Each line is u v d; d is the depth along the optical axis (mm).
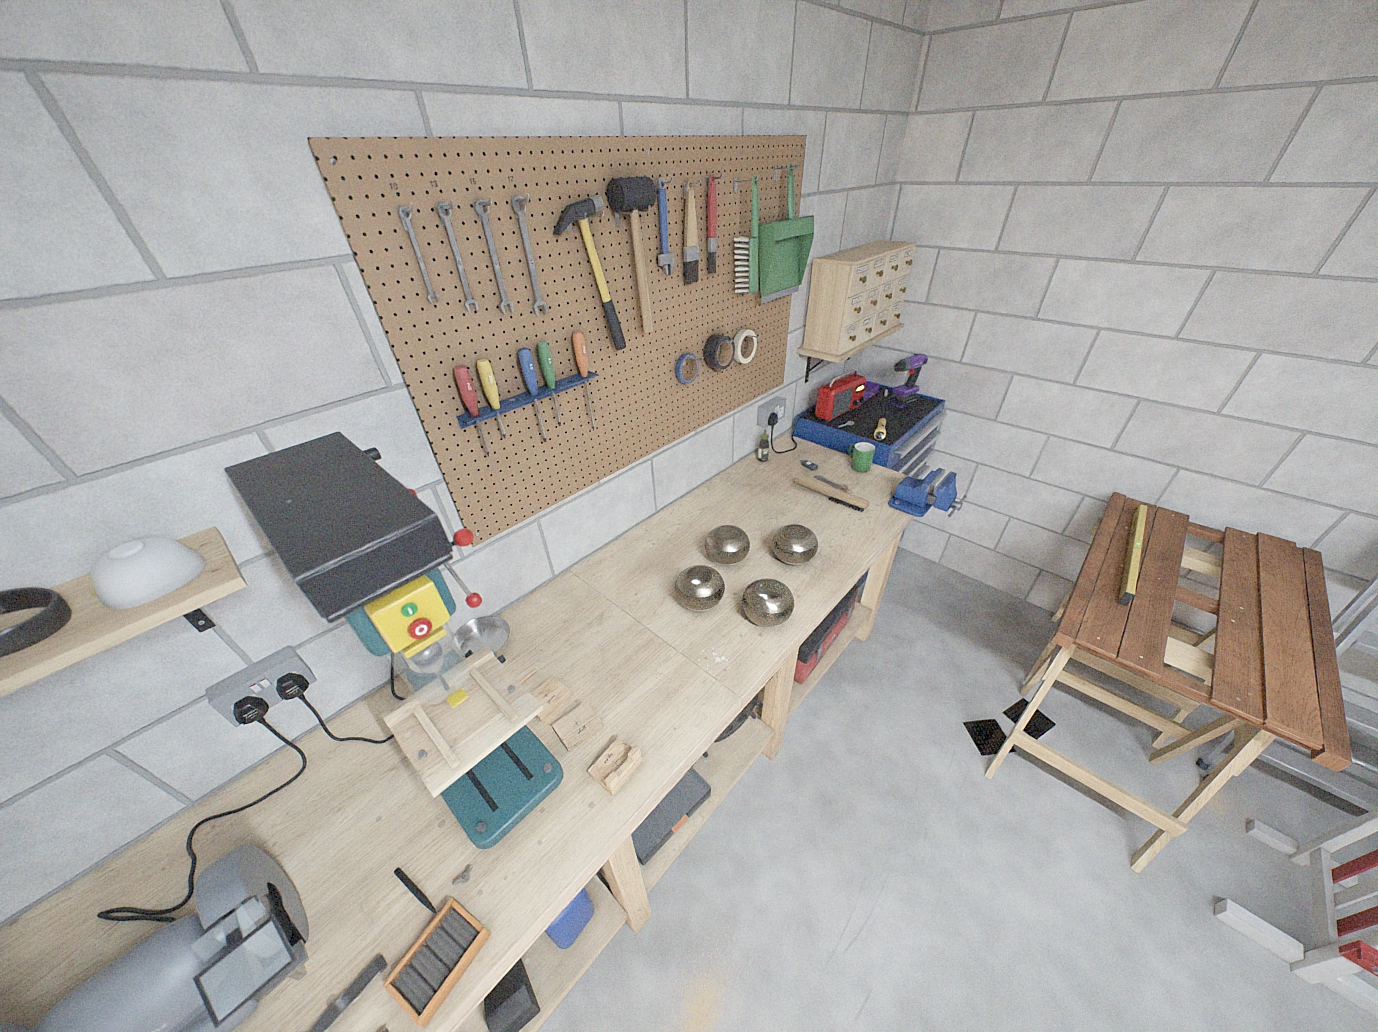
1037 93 1675
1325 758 1149
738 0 1177
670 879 1627
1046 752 1679
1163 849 1653
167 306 699
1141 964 1424
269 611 955
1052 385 2039
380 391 944
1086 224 1745
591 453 1379
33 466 667
